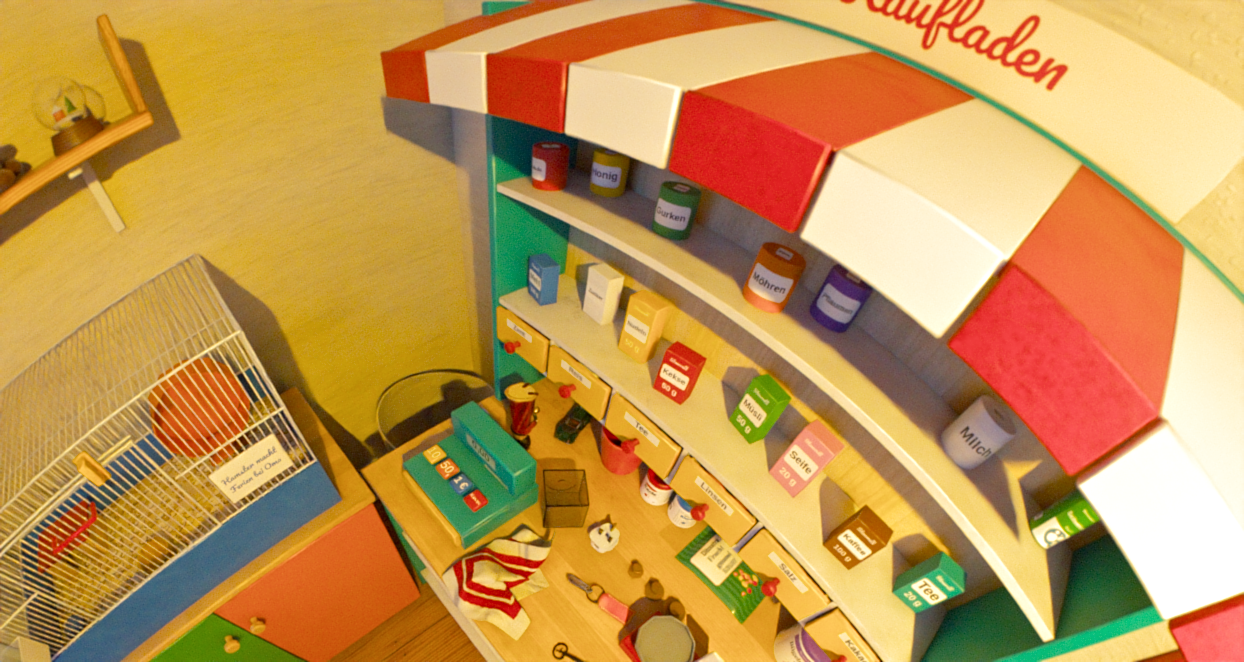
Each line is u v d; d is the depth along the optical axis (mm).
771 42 172
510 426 812
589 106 207
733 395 591
